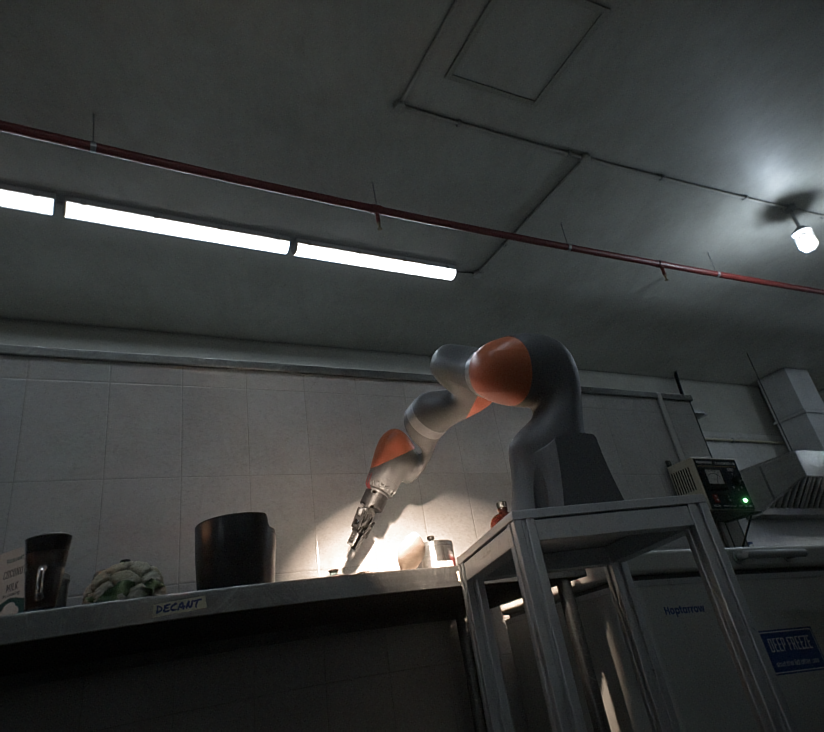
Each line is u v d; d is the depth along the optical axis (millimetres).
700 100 4125
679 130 4316
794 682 1874
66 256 4443
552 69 3708
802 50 3946
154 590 1556
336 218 4491
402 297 5499
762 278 6228
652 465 3034
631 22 3556
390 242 4816
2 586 1440
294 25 3249
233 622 1683
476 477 2564
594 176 4555
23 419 1962
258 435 2242
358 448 2389
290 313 5443
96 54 3251
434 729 2075
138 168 3873
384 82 3600
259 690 1909
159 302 5034
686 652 1758
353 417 2439
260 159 3936
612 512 1246
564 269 5527
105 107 3501
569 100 3929
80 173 3853
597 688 1694
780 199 5177
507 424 2760
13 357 2028
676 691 1690
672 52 3773
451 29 3397
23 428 1951
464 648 2159
